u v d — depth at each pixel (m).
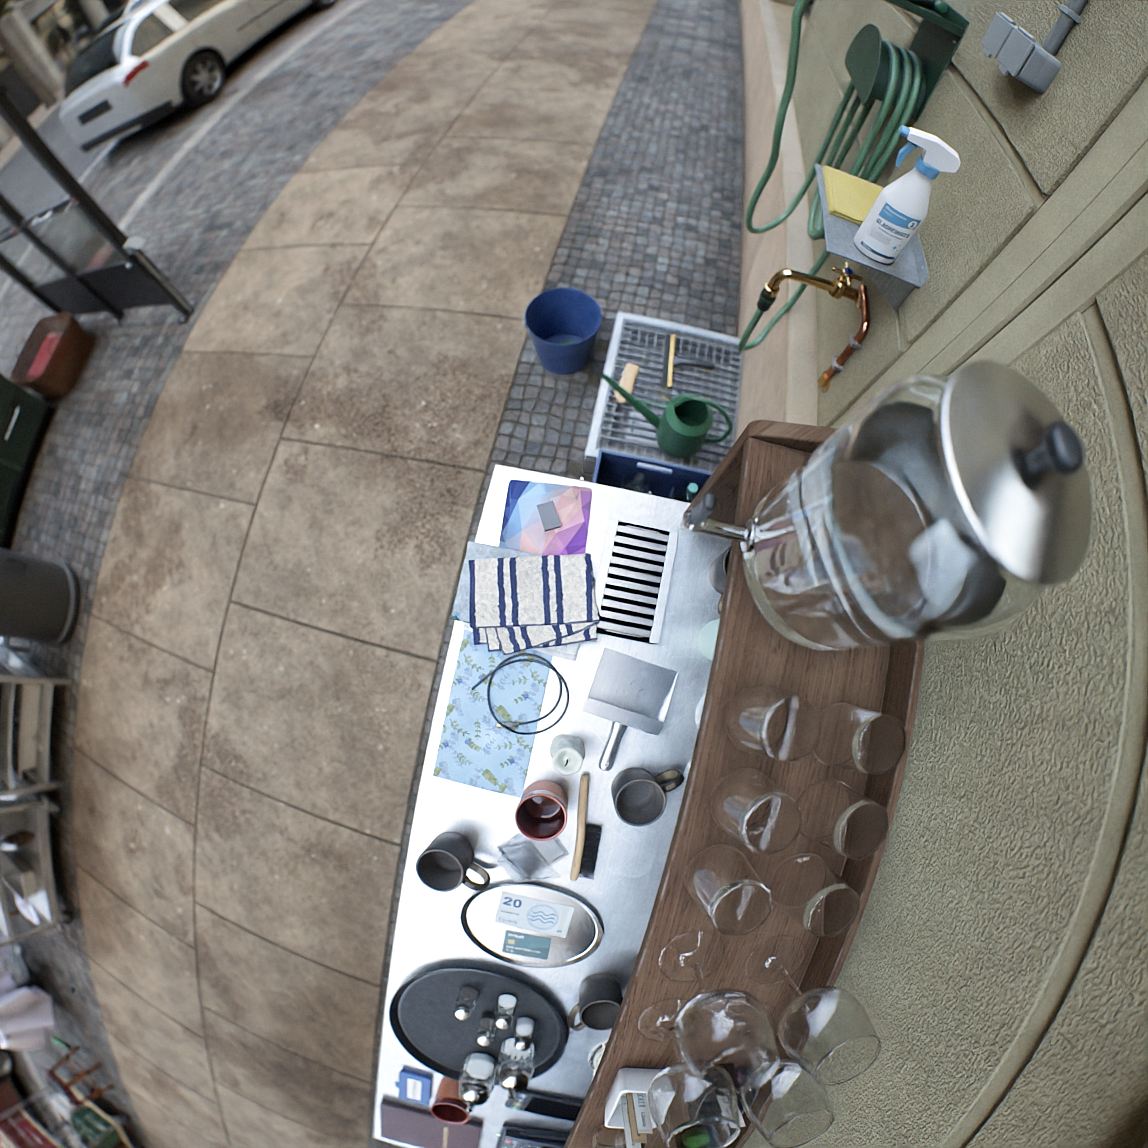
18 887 1.162
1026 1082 0.122
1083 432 0.315
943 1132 0.150
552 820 0.799
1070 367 0.328
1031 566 0.208
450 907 0.777
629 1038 0.408
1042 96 0.246
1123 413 0.265
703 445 1.760
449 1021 0.712
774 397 1.360
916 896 0.402
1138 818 0.176
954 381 0.231
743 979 0.424
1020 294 0.401
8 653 1.559
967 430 0.222
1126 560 0.255
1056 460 0.190
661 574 0.901
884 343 0.768
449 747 0.840
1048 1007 0.164
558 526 0.909
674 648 0.878
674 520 0.924
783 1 1.761
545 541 0.912
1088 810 0.231
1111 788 0.216
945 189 0.526
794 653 0.502
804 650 0.503
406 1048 0.676
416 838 0.805
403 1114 0.622
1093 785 0.236
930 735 0.491
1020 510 0.209
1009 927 0.256
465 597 0.890
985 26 0.277
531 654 0.870
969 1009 0.240
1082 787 0.247
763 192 1.767
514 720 0.851
